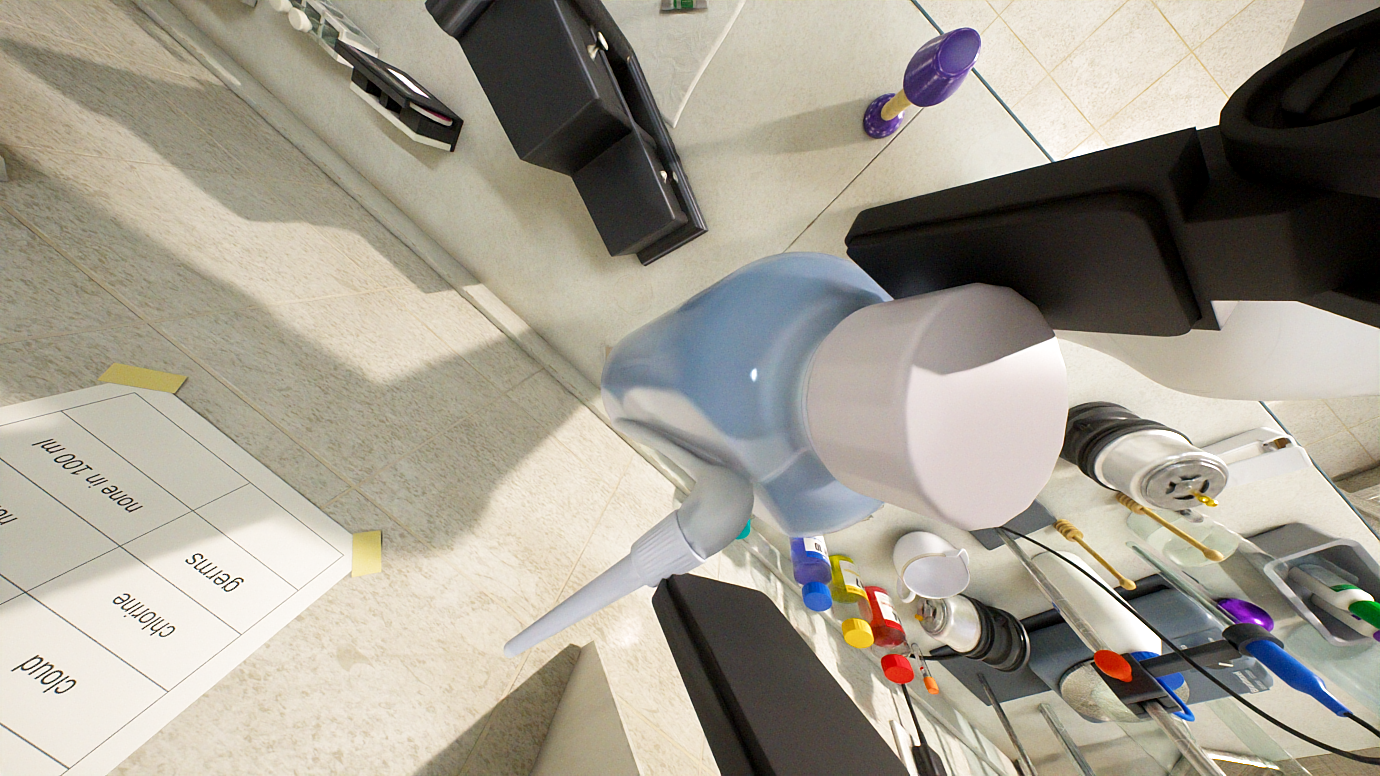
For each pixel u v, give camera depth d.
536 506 0.410
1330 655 0.478
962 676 0.674
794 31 0.400
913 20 0.375
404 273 0.519
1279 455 0.412
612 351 0.204
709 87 0.436
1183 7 0.867
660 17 0.422
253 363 0.317
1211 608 0.338
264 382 0.313
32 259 0.266
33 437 0.213
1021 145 0.391
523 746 0.268
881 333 0.055
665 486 0.596
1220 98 0.906
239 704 0.201
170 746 0.181
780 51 0.409
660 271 0.532
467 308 0.561
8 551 0.185
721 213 0.485
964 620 0.555
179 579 0.214
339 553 0.270
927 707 0.668
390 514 0.310
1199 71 0.898
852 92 0.407
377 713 0.232
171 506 0.231
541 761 0.259
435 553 0.313
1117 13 0.894
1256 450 0.430
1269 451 0.428
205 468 0.253
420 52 0.497
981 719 0.713
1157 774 0.663
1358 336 0.163
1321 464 1.135
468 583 0.315
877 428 0.052
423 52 0.496
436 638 0.276
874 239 0.063
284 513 0.264
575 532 0.421
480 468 0.395
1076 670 0.533
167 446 0.247
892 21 0.379
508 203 0.548
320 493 0.287
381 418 0.359
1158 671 0.337
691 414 0.084
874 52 0.391
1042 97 0.978
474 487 0.376
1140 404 0.454
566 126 0.301
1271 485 0.454
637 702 0.342
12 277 0.253
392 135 0.550
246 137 0.490
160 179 0.371
